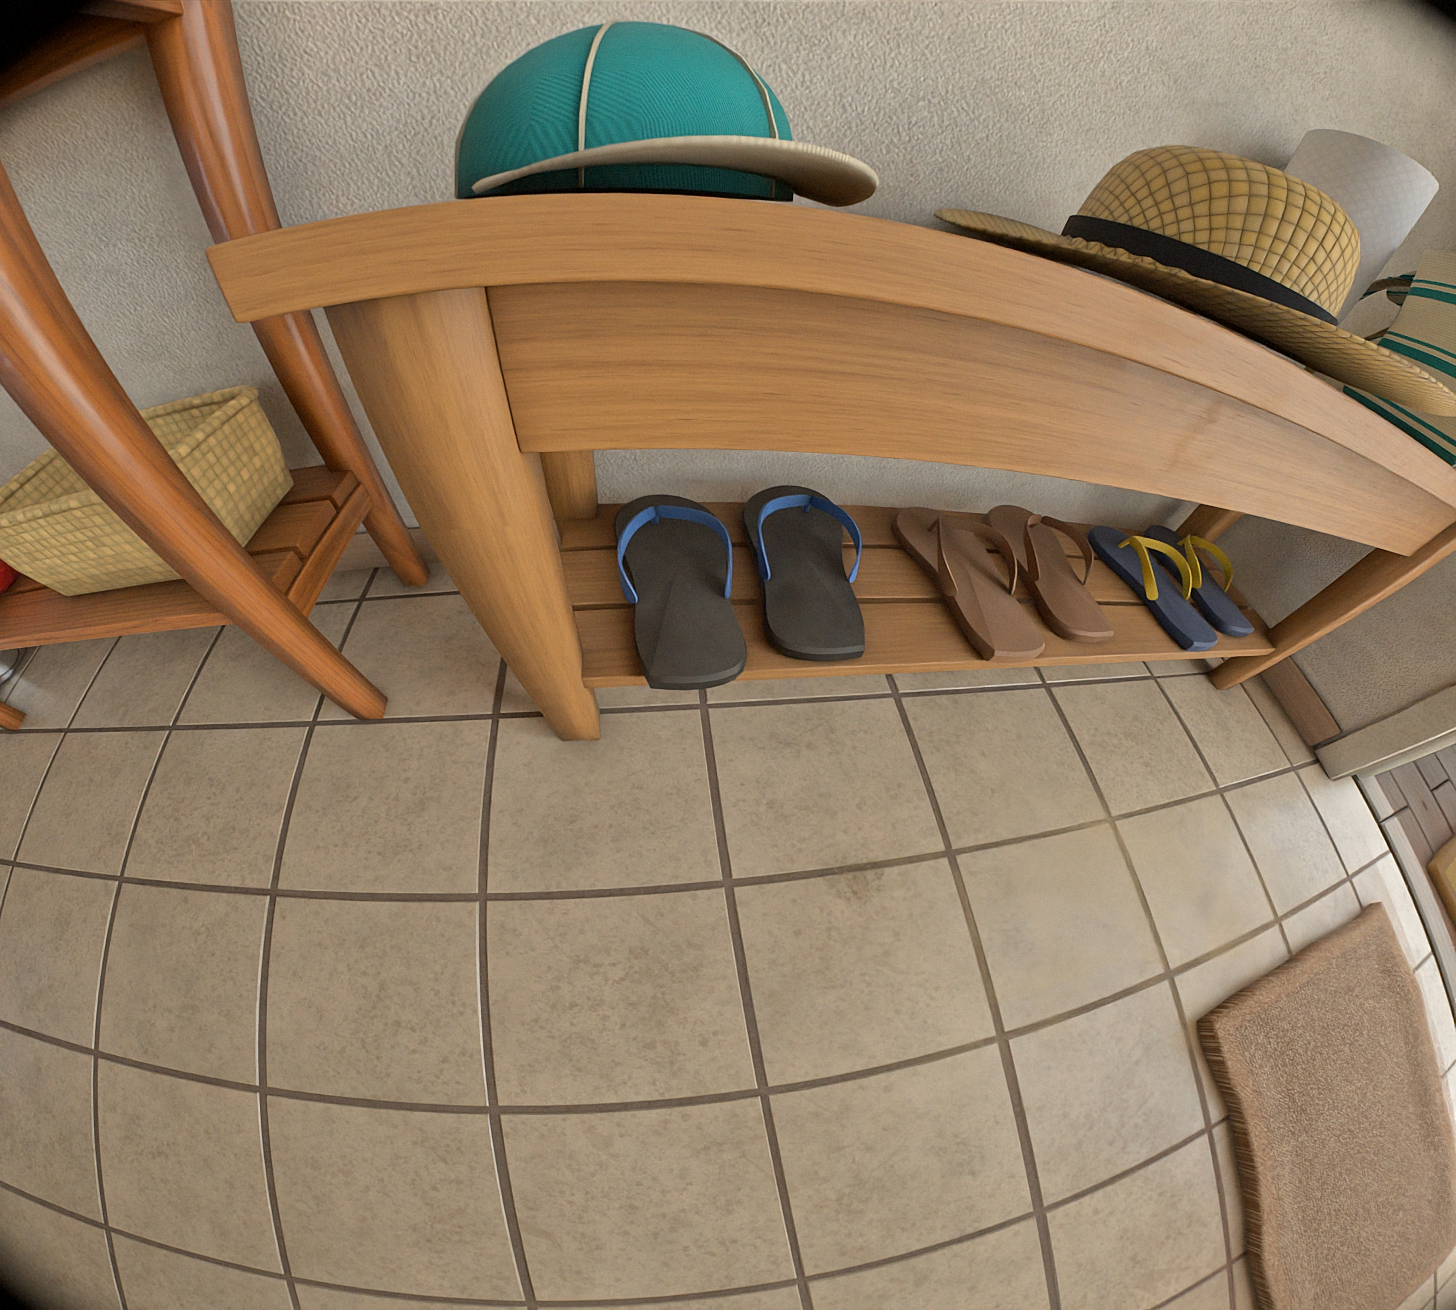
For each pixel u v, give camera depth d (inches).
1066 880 16.84
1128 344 5.26
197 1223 5.01
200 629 18.76
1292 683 23.79
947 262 4.32
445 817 15.78
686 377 6.66
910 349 6.51
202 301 9.33
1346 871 17.69
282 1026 10.36
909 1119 11.34
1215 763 21.03
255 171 5.80
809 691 20.88
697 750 18.67
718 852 16.45
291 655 12.91
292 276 3.24
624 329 5.79
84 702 15.18
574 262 3.98
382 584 21.80
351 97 5.50
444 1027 11.61
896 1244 8.52
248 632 11.51
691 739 18.92
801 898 15.73
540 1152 9.68
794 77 7.28
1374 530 11.43
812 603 16.69
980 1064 12.54
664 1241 8.29
